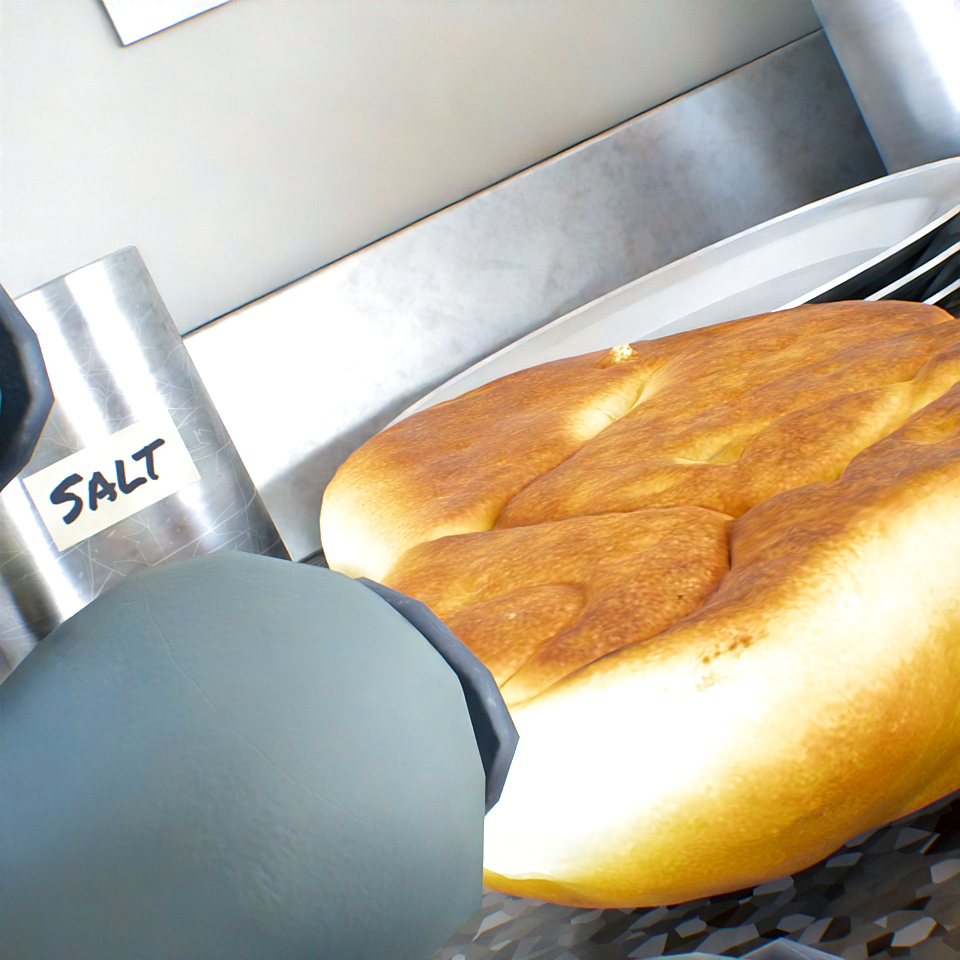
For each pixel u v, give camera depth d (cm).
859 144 70.2
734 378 28.9
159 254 62.1
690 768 20.4
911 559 21.9
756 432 26.8
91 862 8.4
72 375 49.0
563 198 66.0
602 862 21.2
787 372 28.4
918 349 27.7
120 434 49.3
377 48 64.8
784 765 20.3
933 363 26.6
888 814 23.2
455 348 64.6
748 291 60.2
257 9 63.4
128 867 8.4
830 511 22.8
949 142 61.5
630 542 23.9
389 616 9.3
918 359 27.4
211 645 8.7
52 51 61.0
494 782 10.1
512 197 65.4
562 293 66.0
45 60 60.9
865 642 20.8
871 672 20.7
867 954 21.7
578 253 66.2
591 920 26.1
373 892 8.6
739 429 26.8
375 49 64.8
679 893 22.2
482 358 64.9
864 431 25.3
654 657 20.9
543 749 20.8
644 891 21.8
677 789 20.4
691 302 61.4
